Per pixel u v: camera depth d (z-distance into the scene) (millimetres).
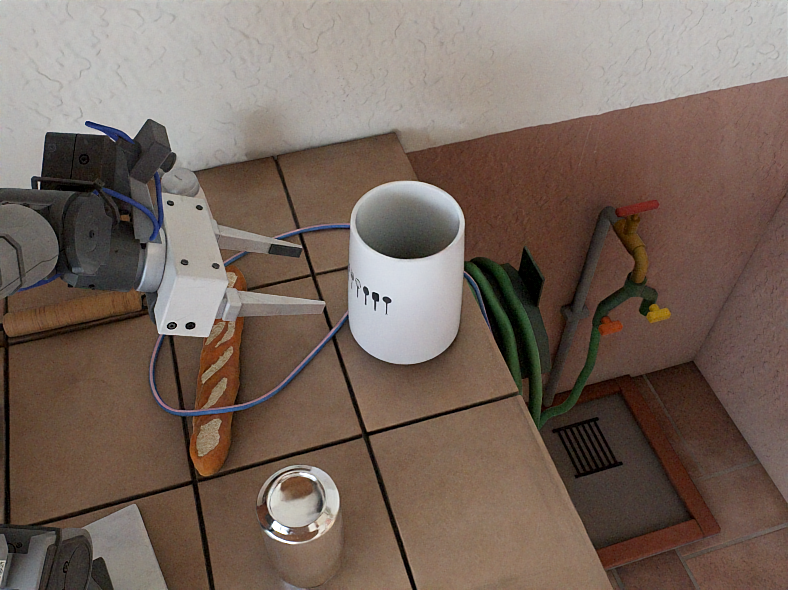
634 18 1049
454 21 967
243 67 926
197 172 1013
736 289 1691
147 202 616
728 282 1676
